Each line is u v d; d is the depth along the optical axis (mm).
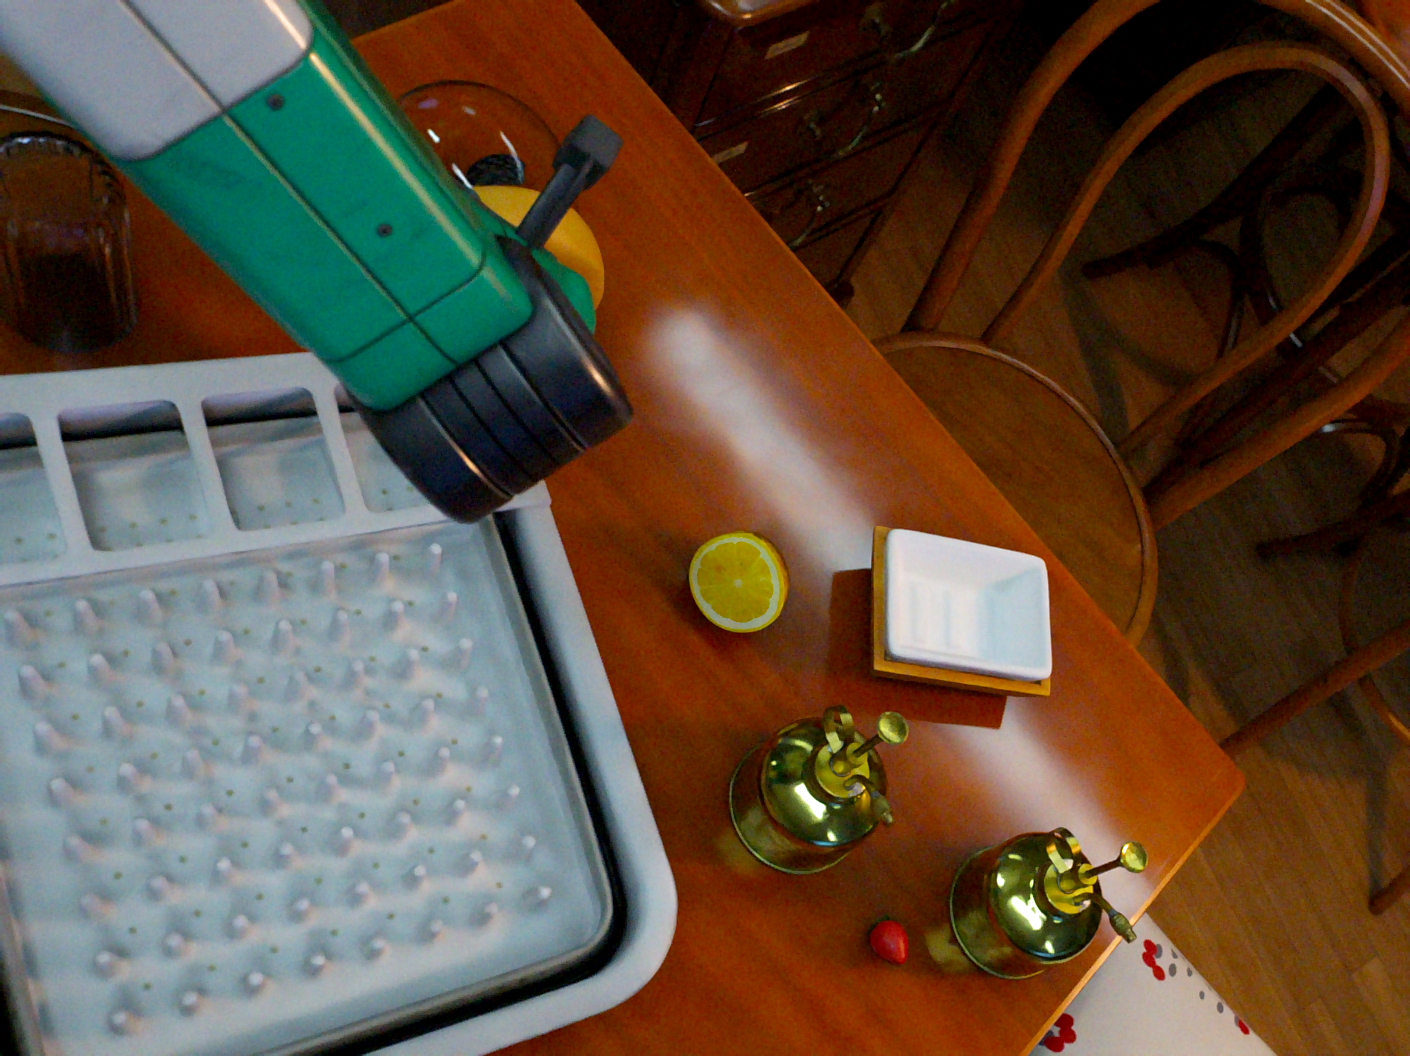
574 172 566
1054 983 873
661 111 955
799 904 815
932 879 858
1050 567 978
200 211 353
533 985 687
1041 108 1188
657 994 762
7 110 1068
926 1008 829
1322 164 1917
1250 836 1931
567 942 714
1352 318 1667
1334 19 1072
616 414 465
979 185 1244
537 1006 663
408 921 681
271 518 712
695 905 787
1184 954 1820
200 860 648
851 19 1156
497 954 696
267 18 328
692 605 846
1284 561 2133
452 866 695
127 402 665
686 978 772
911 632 882
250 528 705
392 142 367
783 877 816
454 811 681
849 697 874
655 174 936
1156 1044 1080
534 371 441
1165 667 1961
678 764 809
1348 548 2178
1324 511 2208
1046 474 1379
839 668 877
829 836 777
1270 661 2053
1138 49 2190
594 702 724
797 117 1271
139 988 622
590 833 710
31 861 619
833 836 778
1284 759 2004
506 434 448
